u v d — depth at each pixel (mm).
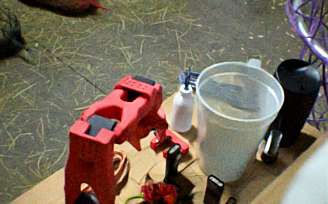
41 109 2178
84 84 2312
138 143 844
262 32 2703
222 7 2843
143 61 2458
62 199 844
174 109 938
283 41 2660
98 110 655
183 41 2590
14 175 1926
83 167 630
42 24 2606
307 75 892
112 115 679
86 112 640
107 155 603
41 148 2028
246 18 2784
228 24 2731
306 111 892
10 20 2335
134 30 2629
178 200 860
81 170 630
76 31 2586
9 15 2341
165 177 886
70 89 2282
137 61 2455
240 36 2662
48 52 2452
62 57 2434
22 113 2155
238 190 885
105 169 616
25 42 2493
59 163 1982
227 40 2629
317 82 879
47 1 2635
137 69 2413
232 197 868
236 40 2635
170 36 2616
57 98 2235
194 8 2815
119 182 877
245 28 2717
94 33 2586
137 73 2393
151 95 708
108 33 2595
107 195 640
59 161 1989
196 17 2755
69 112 2177
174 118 951
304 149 965
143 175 892
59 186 862
